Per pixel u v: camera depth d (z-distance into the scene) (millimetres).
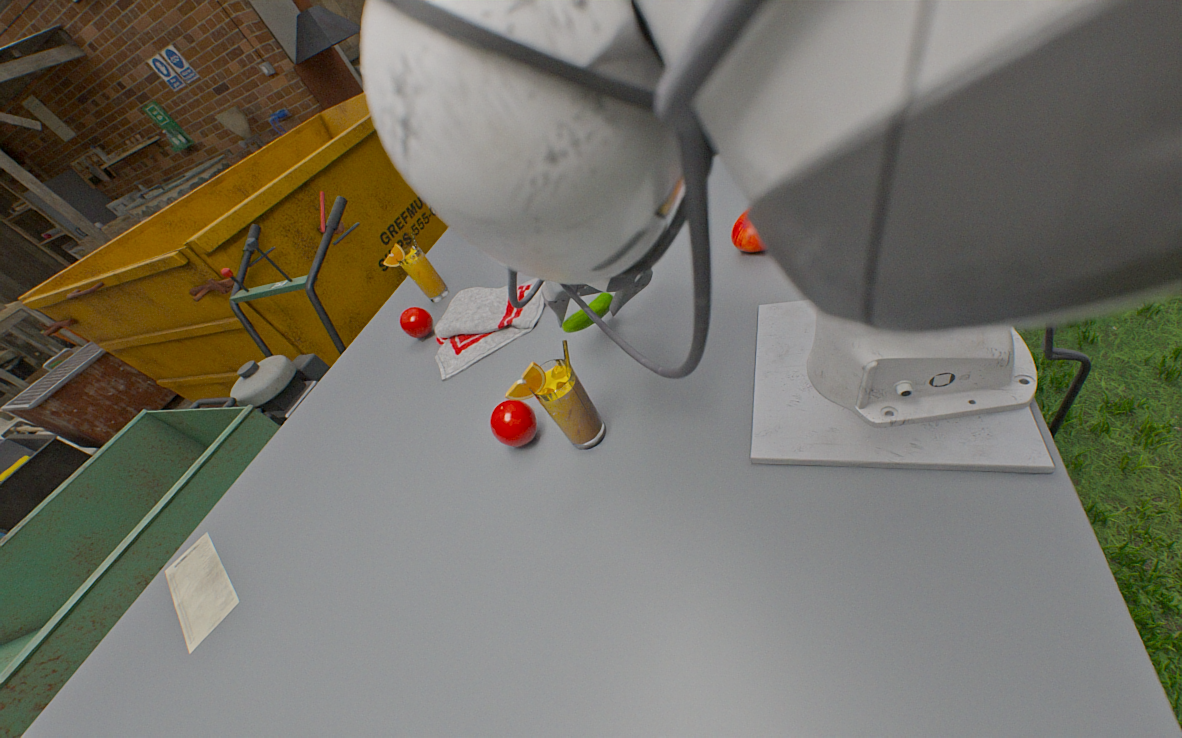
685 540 507
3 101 4874
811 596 429
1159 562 909
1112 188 51
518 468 668
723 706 396
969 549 410
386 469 772
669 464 582
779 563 458
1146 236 53
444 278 1225
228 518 836
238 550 765
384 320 1179
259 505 829
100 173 5339
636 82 111
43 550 1295
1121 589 902
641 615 470
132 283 1947
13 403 2785
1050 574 379
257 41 3781
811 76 66
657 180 138
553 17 100
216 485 1179
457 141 111
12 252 6074
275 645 607
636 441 625
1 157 3750
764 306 698
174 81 4243
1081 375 488
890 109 60
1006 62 50
